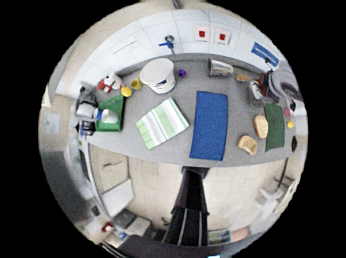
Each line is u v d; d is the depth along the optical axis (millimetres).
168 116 391
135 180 1480
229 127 340
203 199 490
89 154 642
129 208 1548
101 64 309
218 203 1092
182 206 389
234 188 1047
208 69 351
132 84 431
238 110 329
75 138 719
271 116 259
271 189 696
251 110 308
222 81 348
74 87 371
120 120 445
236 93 330
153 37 220
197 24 123
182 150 387
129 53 307
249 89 275
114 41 170
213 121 355
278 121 236
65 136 507
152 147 407
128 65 419
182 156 386
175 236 169
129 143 455
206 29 138
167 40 223
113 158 1081
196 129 370
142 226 1076
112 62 338
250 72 293
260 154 285
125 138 464
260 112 290
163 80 300
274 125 251
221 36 149
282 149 215
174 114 382
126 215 1317
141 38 213
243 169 1036
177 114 372
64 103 405
